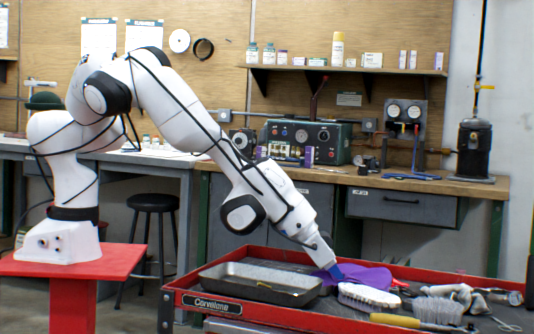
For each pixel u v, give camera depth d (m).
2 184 4.880
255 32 4.050
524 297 1.369
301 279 1.378
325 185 3.208
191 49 4.216
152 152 3.741
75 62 4.546
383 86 3.787
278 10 3.986
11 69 4.751
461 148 3.216
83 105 1.528
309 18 3.919
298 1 3.936
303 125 3.611
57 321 1.699
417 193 3.049
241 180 1.384
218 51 4.149
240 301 1.221
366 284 1.386
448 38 3.639
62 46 4.576
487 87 3.471
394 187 3.064
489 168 3.627
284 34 3.983
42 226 1.679
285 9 3.969
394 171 3.473
